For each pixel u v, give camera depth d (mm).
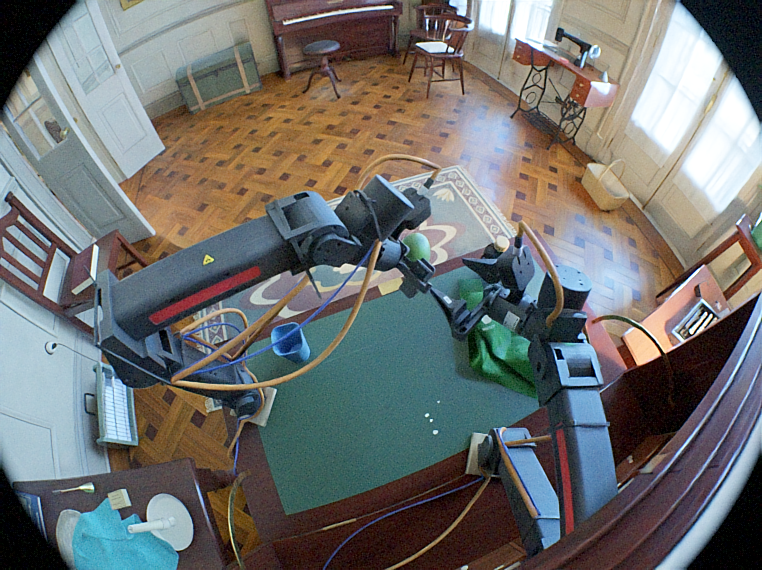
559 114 2301
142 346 261
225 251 274
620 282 1586
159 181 2203
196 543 471
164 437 1239
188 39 2344
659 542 58
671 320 747
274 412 616
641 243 1731
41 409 825
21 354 800
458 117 2421
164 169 2285
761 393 72
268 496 528
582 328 332
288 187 2025
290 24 2296
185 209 1993
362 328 707
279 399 630
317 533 492
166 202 2055
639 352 709
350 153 2181
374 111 2485
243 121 2549
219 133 2480
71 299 1129
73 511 425
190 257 266
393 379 647
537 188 1980
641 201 1898
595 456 229
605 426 248
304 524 501
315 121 2442
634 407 571
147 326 251
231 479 765
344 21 2655
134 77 2355
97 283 232
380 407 619
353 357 674
